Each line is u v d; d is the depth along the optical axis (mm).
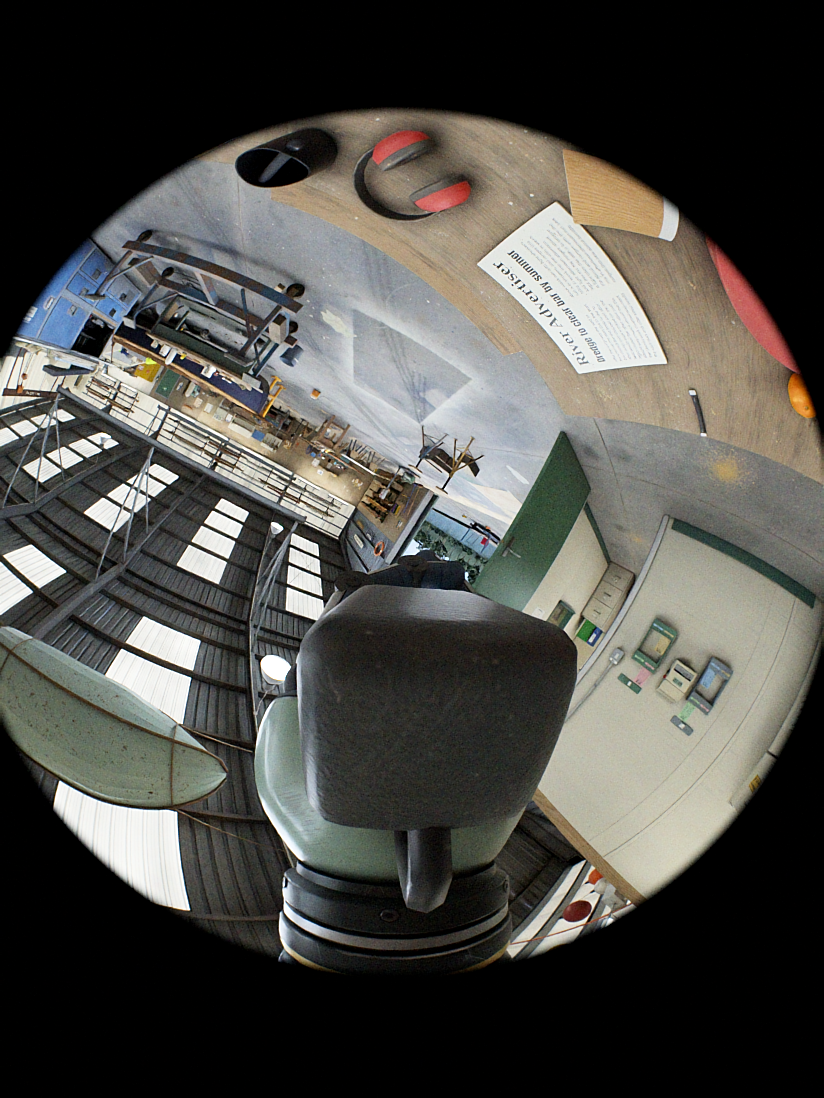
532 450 2230
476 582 1759
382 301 1266
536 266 200
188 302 1513
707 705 584
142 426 8114
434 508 16931
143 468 3688
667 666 1001
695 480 850
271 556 9590
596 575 3211
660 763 664
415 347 1694
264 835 1419
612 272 128
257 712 3231
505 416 1980
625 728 1034
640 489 1429
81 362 1169
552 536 1973
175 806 727
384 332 1659
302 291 1316
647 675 1073
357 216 342
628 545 2390
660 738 778
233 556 8137
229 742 2594
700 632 876
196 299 1356
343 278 1119
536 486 1655
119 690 1066
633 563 2682
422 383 2259
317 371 3326
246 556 8641
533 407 1598
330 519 14522
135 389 7106
